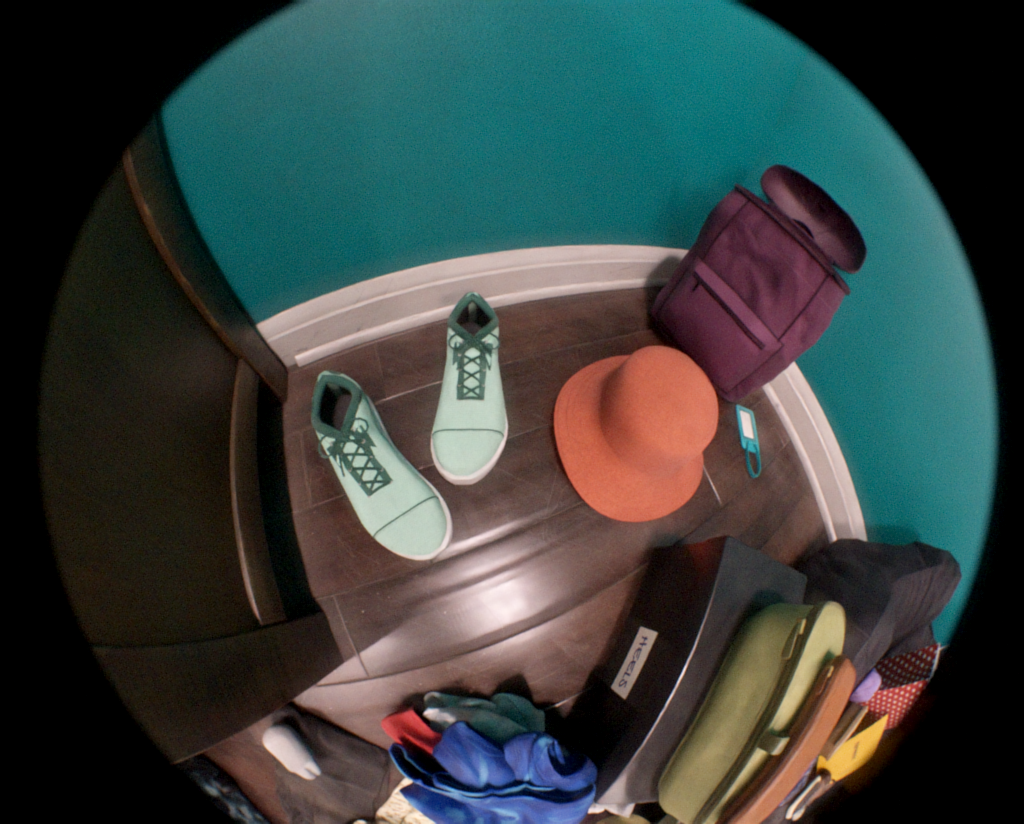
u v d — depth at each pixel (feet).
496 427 1.180
